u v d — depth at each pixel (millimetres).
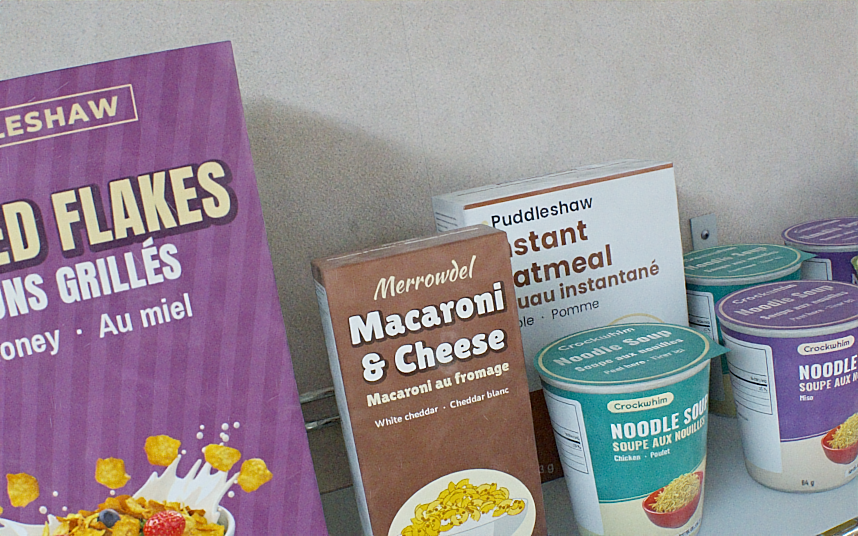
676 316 572
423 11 601
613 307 555
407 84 605
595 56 648
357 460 414
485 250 415
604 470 445
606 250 548
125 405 372
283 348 396
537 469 441
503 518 439
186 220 372
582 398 437
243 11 563
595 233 544
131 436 375
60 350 359
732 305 512
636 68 661
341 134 596
